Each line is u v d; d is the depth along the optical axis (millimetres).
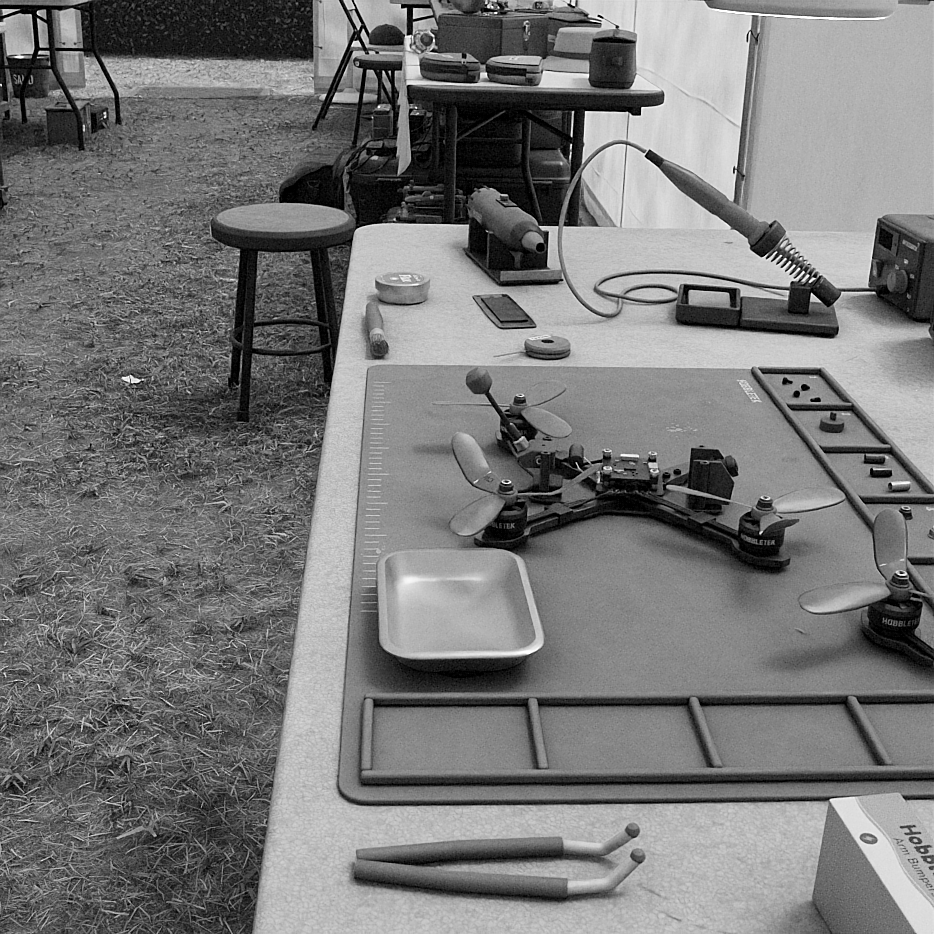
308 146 6647
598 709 638
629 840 532
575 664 676
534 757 600
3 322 3704
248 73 9634
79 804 1699
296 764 595
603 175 4848
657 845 549
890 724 632
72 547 2412
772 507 778
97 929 1507
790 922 508
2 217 4960
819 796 579
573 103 2993
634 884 526
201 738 1867
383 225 1634
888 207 2018
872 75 2089
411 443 953
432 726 621
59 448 2845
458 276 1412
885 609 688
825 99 2320
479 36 3477
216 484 2696
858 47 2153
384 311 1279
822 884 508
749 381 1105
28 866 1603
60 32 8353
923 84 1881
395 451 938
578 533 821
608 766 595
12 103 7825
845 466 936
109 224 4890
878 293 1335
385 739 610
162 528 2497
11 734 1860
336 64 8519
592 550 800
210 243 4595
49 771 1783
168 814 1702
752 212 2797
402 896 516
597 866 536
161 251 4521
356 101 8144
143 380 3278
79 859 1618
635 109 3053
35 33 6965
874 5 899
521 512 786
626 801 574
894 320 1303
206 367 3384
